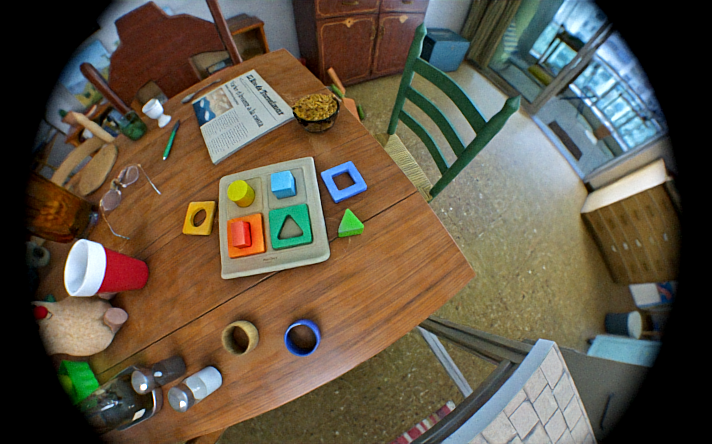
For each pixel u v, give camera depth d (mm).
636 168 806
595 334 880
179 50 336
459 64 1648
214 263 259
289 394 209
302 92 382
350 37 995
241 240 233
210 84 392
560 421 141
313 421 737
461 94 376
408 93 530
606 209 954
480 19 1295
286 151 326
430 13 1298
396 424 745
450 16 1384
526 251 1081
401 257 277
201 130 333
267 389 209
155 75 342
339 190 306
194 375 173
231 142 323
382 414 765
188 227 262
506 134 1434
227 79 405
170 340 214
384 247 281
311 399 779
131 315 216
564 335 892
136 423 140
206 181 302
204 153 321
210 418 182
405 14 951
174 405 126
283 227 270
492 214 1151
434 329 527
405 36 1141
